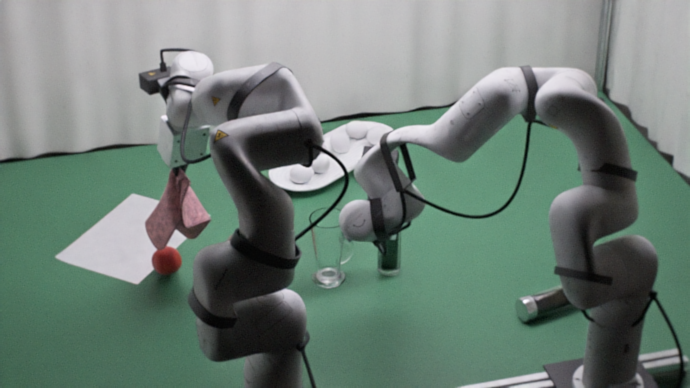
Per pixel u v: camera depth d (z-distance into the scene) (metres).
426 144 2.297
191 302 2.063
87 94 3.176
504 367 2.523
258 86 2.074
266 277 2.033
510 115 2.247
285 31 3.228
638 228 2.933
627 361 2.315
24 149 3.201
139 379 2.498
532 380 2.429
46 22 3.060
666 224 2.946
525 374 2.505
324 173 3.115
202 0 3.130
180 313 2.675
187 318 2.661
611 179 2.191
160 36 3.134
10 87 3.116
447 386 2.477
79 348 2.579
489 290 2.737
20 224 2.960
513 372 2.510
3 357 2.554
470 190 3.074
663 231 2.922
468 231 2.927
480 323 2.642
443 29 3.321
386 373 2.510
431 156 3.209
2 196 3.063
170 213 2.599
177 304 2.701
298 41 3.243
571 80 2.206
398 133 2.333
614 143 2.181
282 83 2.083
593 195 2.180
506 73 2.282
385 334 2.613
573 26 3.412
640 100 3.307
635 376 2.362
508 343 2.586
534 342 2.588
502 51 3.400
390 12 3.262
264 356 2.143
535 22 3.372
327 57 3.280
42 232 2.932
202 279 2.019
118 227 2.947
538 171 3.146
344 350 2.571
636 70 3.331
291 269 2.060
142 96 3.206
